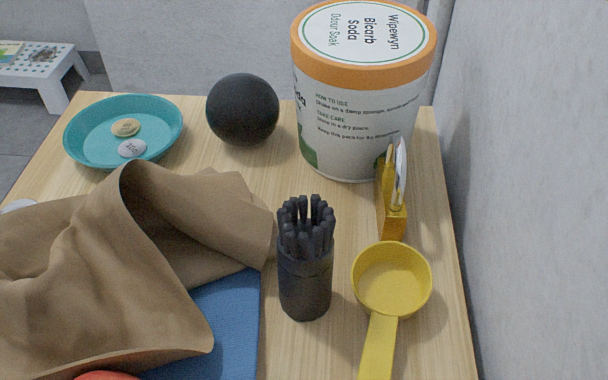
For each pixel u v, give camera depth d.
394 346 0.288
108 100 0.454
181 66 1.641
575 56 0.219
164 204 0.299
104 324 0.284
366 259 0.331
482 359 0.322
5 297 0.277
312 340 0.308
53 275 0.277
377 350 0.286
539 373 0.237
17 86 1.710
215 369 0.291
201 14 1.498
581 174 0.208
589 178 0.201
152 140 0.436
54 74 1.705
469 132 0.385
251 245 0.315
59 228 0.325
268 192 0.397
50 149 0.434
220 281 0.332
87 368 0.247
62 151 0.432
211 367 0.293
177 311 0.300
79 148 0.423
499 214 0.306
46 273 0.275
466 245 0.375
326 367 0.296
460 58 0.427
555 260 0.227
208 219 0.306
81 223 0.326
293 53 0.349
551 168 0.236
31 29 1.839
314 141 0.385
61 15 1.787
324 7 0.379
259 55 1.576
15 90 1.873
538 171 0.251
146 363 0.265
